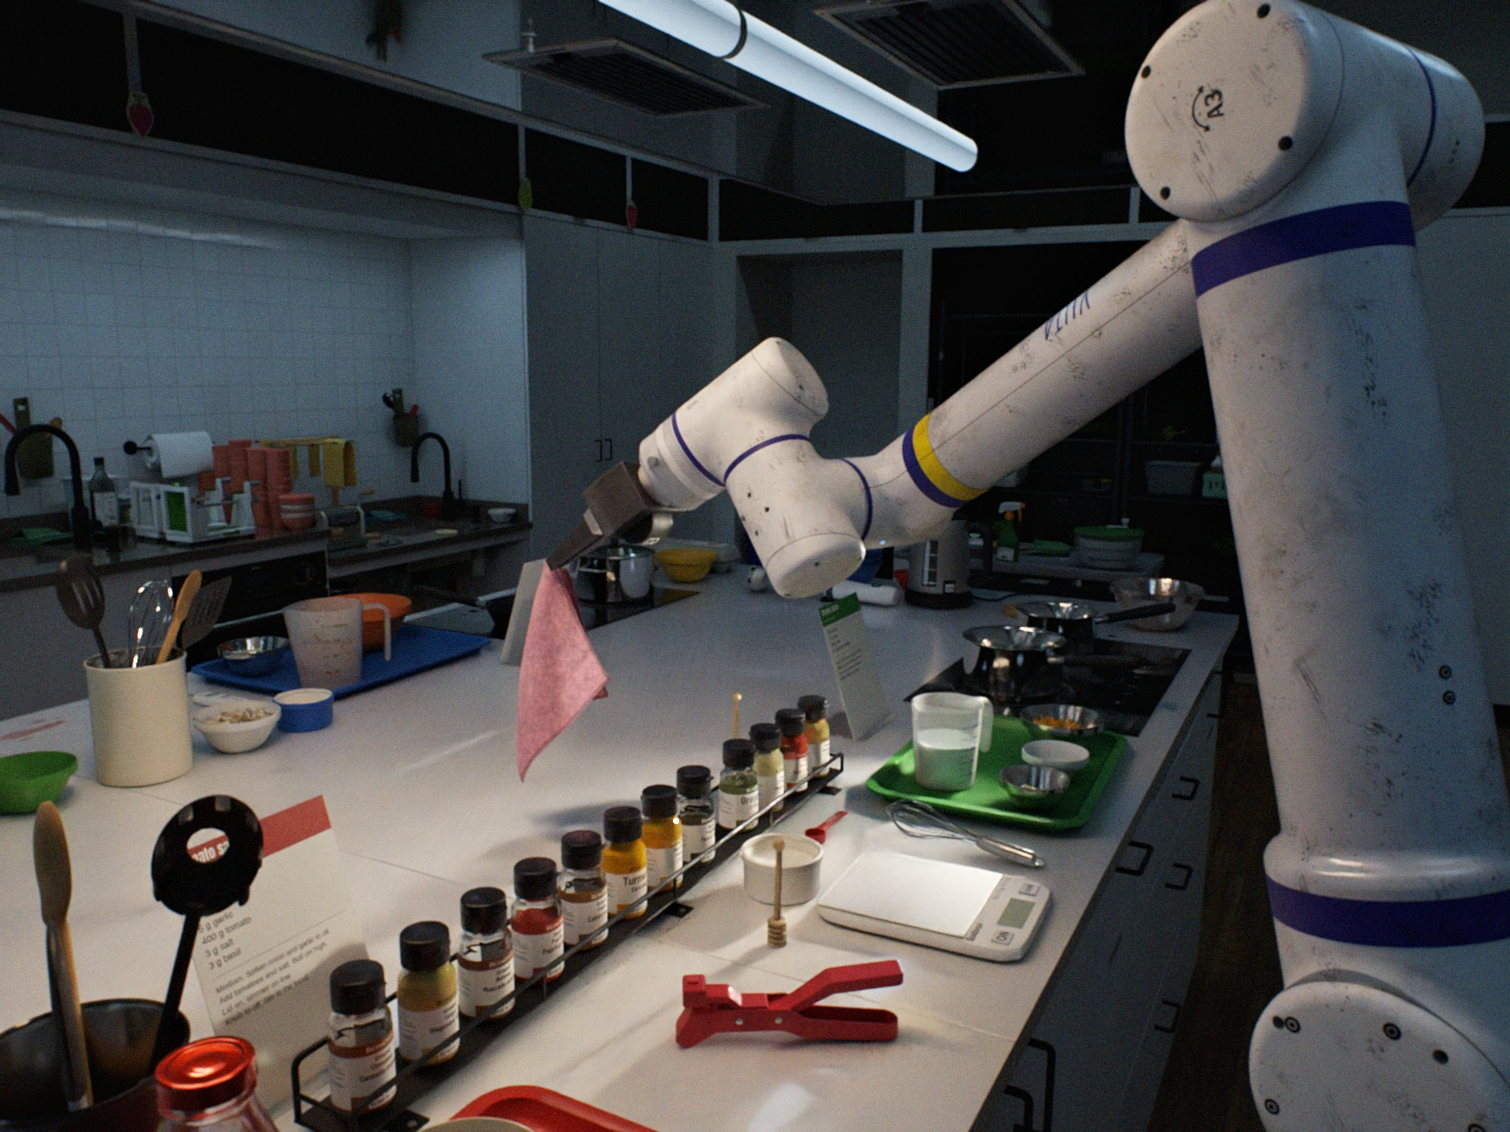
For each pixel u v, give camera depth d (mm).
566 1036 984
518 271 4968
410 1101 873
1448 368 4792
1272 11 662
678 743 1736
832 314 6789
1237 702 5239
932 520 1202
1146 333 948
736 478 1154
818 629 2480
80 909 1201
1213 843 3696
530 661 1328
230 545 3767
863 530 1175
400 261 5199
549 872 1023
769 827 1393
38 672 3274
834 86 2306
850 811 1481
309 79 3889
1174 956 2312
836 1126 872
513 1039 979
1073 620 2219
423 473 5403
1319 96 651
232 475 4173
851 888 1224
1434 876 660
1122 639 2416
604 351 5515
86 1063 718
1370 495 675
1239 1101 2404
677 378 6119
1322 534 687
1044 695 1956
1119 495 5661
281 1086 892
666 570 2975
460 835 1395
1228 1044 2605
